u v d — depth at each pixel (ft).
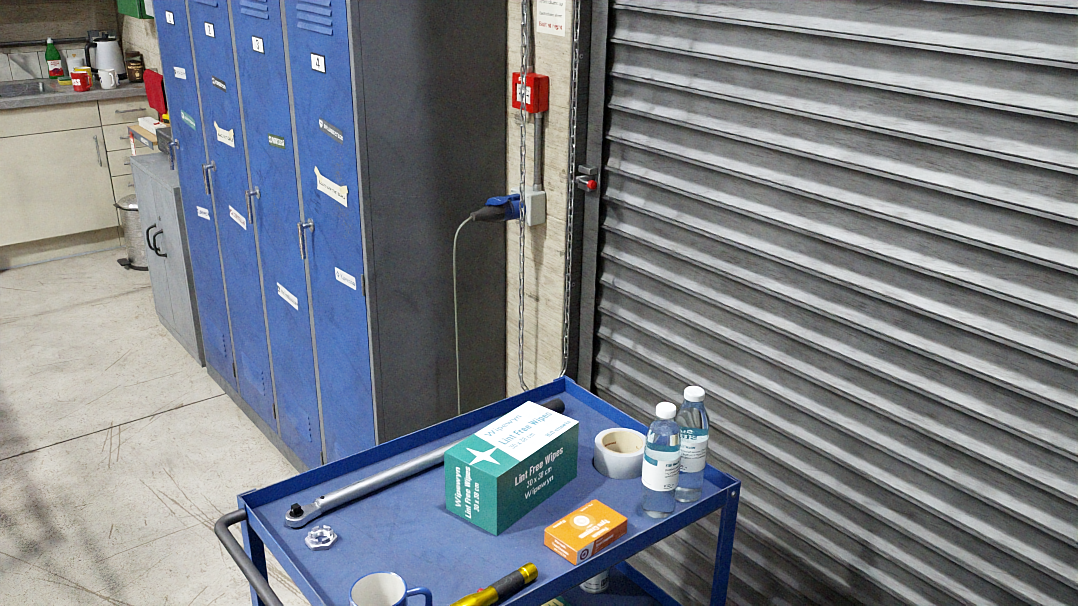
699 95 6.488
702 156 6.615
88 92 15.509
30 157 15.326
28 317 14.043
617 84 7.165
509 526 5.065
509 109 7.913
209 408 11.612
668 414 4.892
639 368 7.789
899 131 5.310
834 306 6.015
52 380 12.214
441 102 7.494
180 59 10.153
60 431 11.045
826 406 6.278
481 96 7.722
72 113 15.503
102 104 15.749
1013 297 5.008
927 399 5.627
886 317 5.730
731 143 6.385
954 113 5.068
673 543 7.994
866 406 5.959
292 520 4.985
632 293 7.578
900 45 5.177
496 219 7.606
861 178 5.632
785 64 5.847
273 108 8.357
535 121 7.527
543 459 5.163
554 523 4.947
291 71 7.840
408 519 5.115
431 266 7.990
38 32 16.407
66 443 10.803
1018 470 5.243
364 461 5.572
